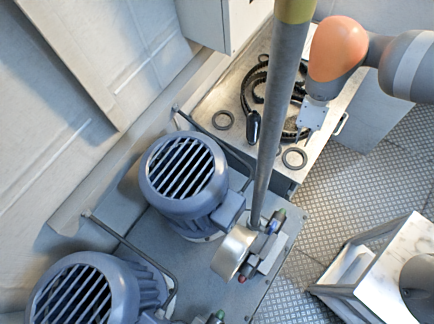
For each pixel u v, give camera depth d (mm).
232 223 742
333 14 1190
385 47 635
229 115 1048
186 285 938
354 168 1820
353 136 1758
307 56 1133
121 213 944
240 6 600
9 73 425
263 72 1086
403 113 1392
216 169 654
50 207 643
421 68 505
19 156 510
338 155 1865
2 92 430
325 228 1678
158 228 1024
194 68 809
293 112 1034
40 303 620
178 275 953
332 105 1035
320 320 1484
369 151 1783
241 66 1142
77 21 474
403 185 1750
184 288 934
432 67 495
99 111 624
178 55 768
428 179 1755
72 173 649
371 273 906
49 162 573
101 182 682
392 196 1727
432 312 784
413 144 1859
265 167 341
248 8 635
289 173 937
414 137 1879
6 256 605
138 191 969
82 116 589
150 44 653
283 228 992
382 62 568
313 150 965
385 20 1088
